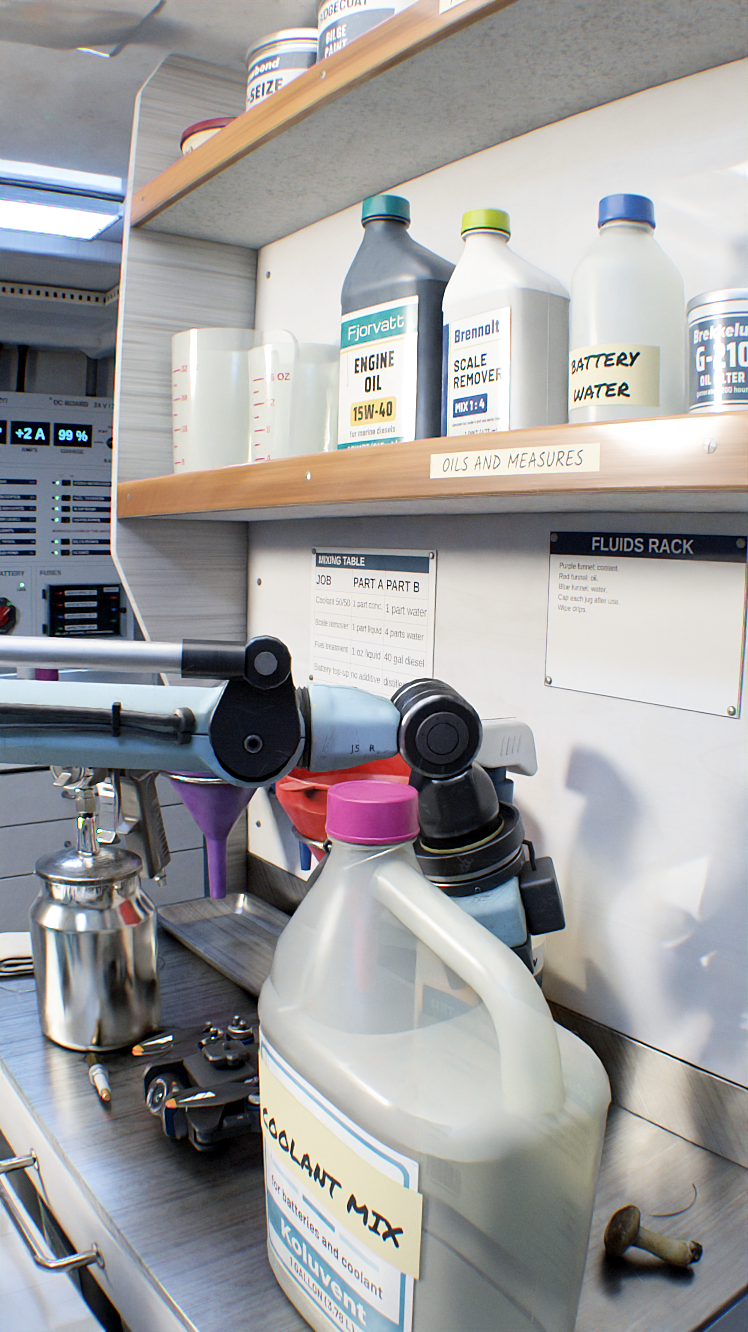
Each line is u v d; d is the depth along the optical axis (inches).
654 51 21.05
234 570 41.39
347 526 35.75
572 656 27.36
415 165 30.13
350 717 19.90
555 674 27.93
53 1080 26.87
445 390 24.56
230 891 43.10
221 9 34.13
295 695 18.83
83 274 73.95
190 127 33.66
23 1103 26.37
